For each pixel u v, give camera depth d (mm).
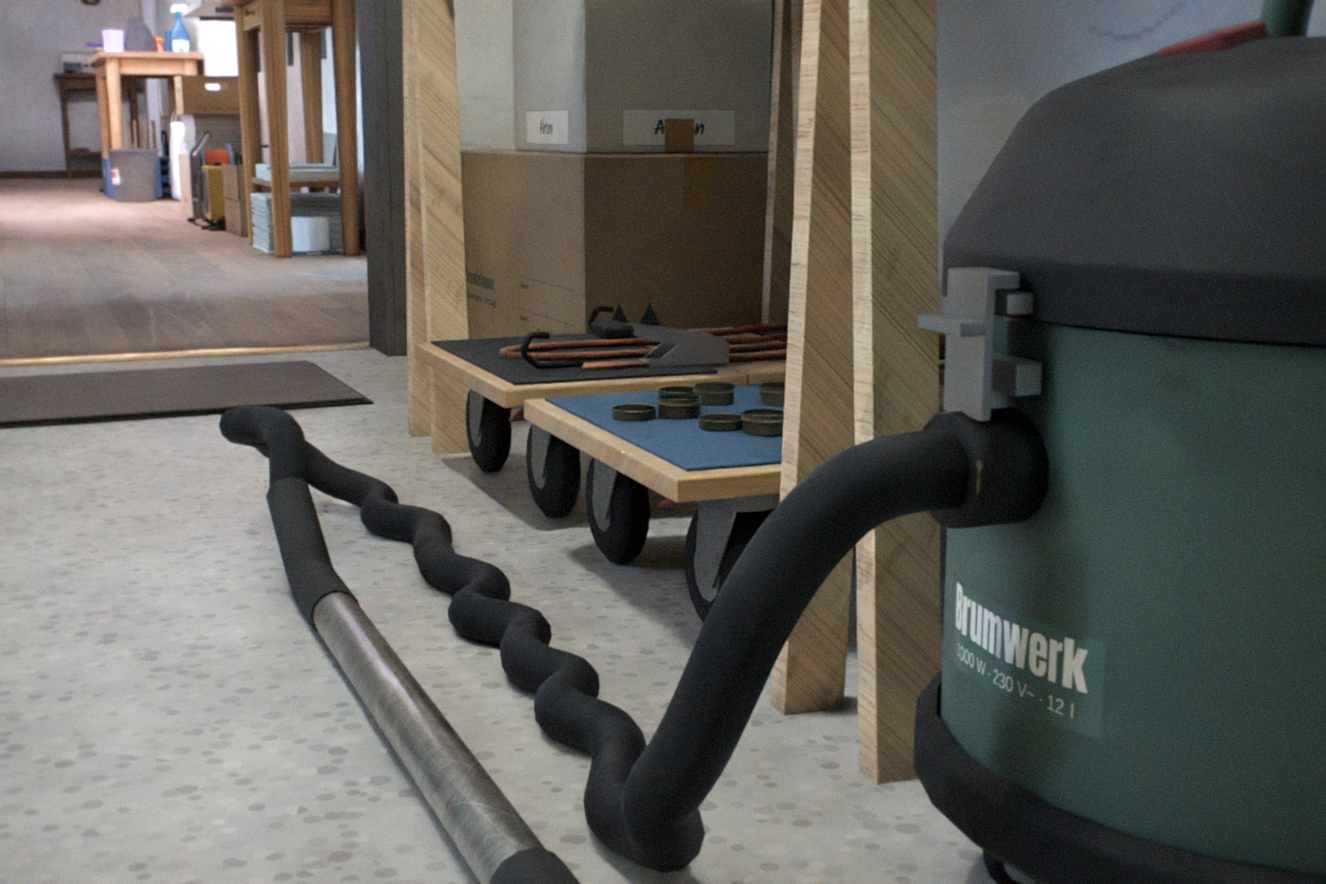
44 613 1274
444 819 847
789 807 911
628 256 2135
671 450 1176
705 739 653
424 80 1836
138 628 1236
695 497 1106
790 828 884
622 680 1120
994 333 668
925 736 743
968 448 633
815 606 1040
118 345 2841
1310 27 1373
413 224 1932
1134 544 611
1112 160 617
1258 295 563
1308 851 595
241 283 3971
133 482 1745
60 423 2077
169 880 822
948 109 1905
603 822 834
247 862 843
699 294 2185
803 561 623
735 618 630
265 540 1500
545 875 739
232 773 959
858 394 928
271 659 1164
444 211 1860
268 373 2457
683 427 1267
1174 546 601
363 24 2683
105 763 974
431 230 1857
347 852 854
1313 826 593
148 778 951
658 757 670
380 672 1030
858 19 896
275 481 1370
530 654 1084
